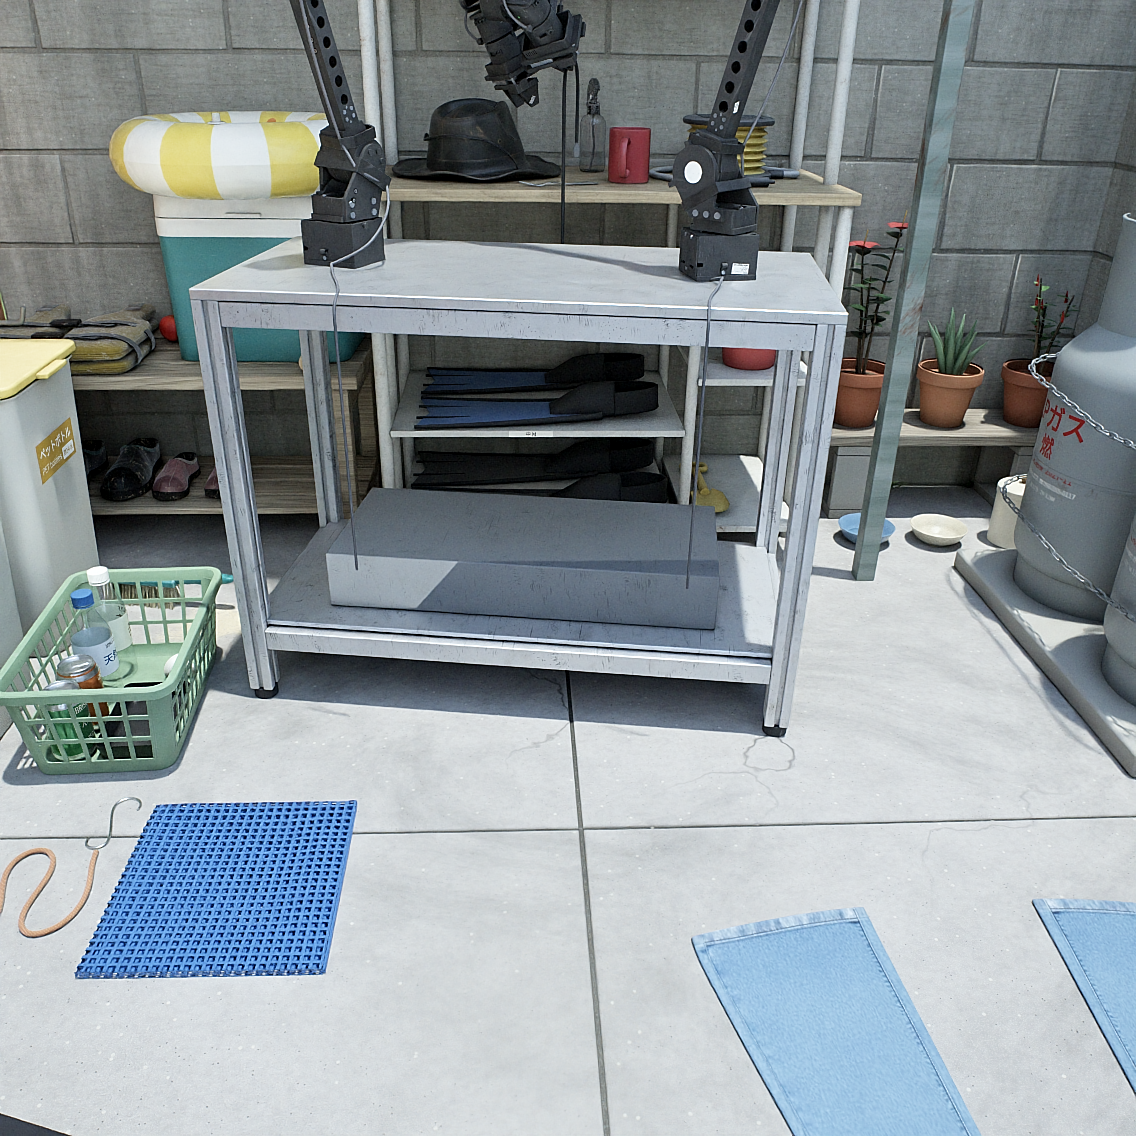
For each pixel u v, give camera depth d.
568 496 2.219
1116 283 1.763
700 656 1.627
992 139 2.252
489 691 1.772
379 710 1.716
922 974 1.239
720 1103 1.082
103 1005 1.180
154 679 1.781
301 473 2.355
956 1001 1.203
